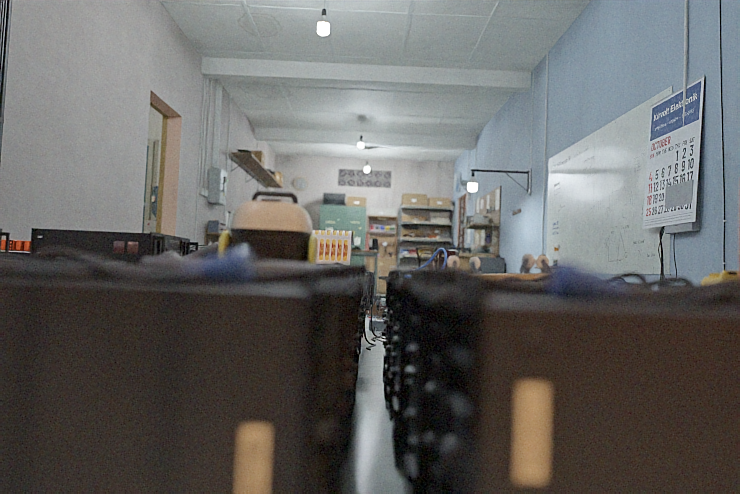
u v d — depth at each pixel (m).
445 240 12.800
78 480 0.587
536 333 0.558
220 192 7.869
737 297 0.665
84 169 4.363
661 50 4.043
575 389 0.556
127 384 0.593
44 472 0.586
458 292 0.639
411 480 1.113
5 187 3.416
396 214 13.298
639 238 4.235
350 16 5.937
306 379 0.596
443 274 0.909
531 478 0.550
